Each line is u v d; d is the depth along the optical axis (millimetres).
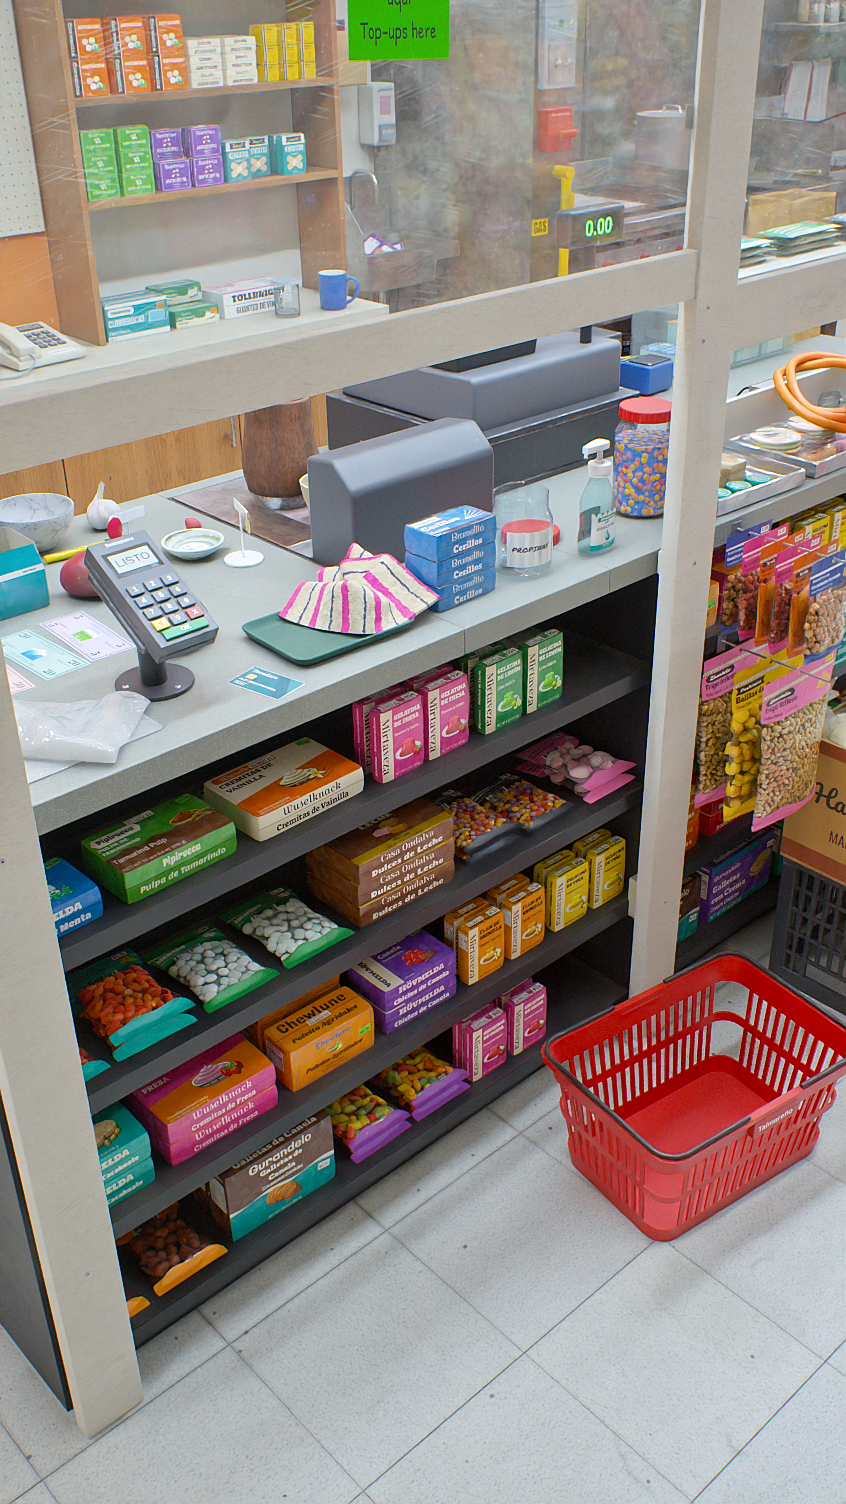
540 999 2430
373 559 1940
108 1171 1849
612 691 2190
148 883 1708
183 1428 1910
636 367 2822
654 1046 2382
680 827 2384
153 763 1600
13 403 1279
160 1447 1887
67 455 1336
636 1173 2289
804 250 2143
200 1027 1848
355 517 1996
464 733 2024
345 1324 2051
